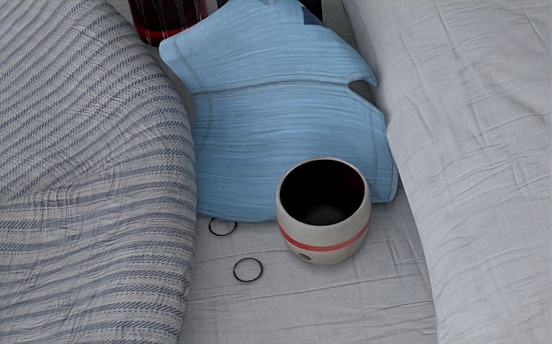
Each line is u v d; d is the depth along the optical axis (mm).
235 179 901
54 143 870
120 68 925
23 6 1030
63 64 945
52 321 729
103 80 915
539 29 825
